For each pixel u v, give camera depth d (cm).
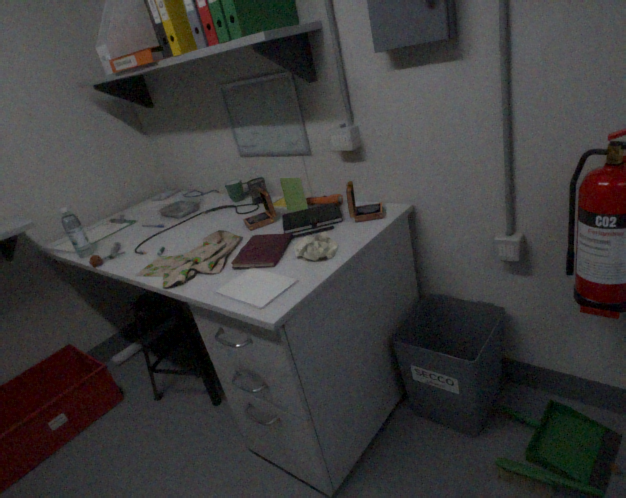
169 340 250.9
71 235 179.3
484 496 134.1
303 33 153.0
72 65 216.1
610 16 103.4
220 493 154.7
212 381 192.6
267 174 201.7
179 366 226.7
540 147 125.5
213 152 218.5
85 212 228.1
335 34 146.6
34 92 205.1
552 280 141.8
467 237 153.5
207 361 225.5
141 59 168.9
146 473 169.6
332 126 166.8
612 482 130.2
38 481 178.2
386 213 156.9
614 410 149.8
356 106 156.4
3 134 197.7
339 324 133.7
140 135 246.4
